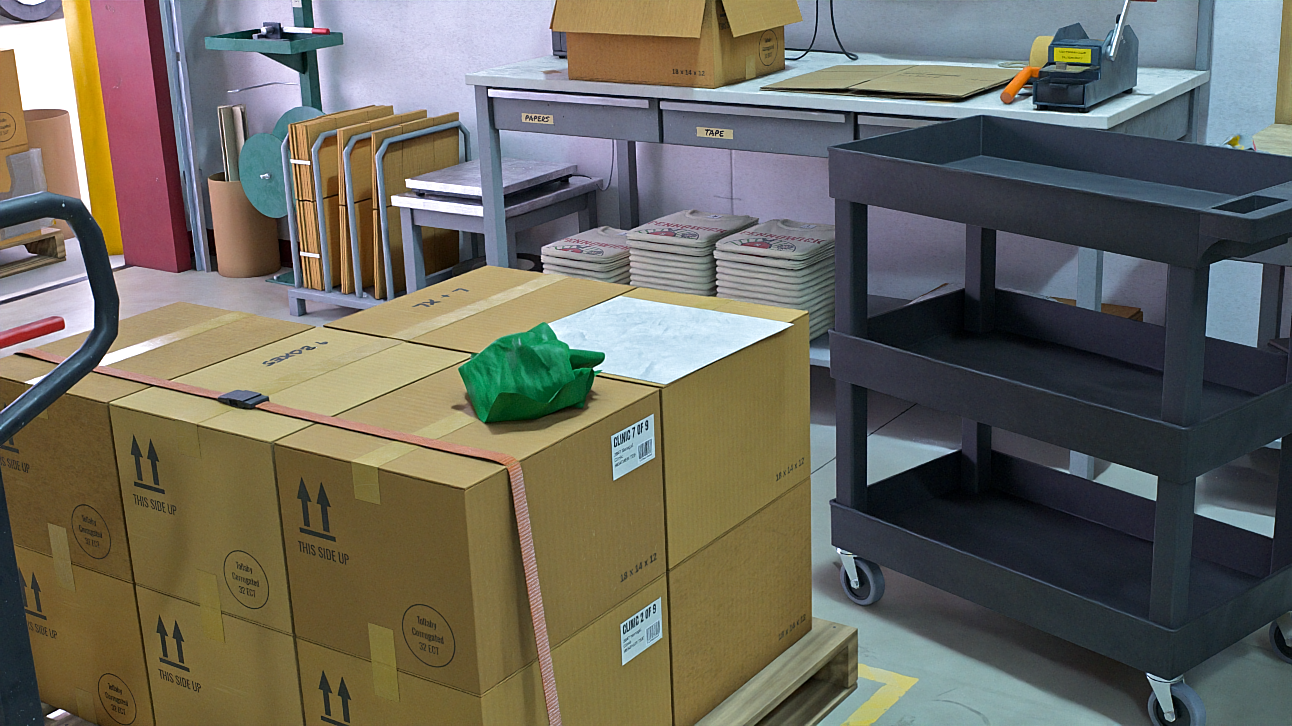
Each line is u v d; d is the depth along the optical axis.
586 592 2.493
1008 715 3.045
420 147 5.536
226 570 2.561
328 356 2.797
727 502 2.799
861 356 3.291
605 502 2.500
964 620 3.407
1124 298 4.589
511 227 5.121
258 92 6.271
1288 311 4.346
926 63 4.543
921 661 3.251
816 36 4.898
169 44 6.106
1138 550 3.375
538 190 5.296
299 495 2.414
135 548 2.680
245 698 2.625
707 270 4.660
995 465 3.692
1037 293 4.730
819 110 4.124
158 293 6.083
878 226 4.956
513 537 2.325
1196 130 4.303
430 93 5.794
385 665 2.411
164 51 6.145
